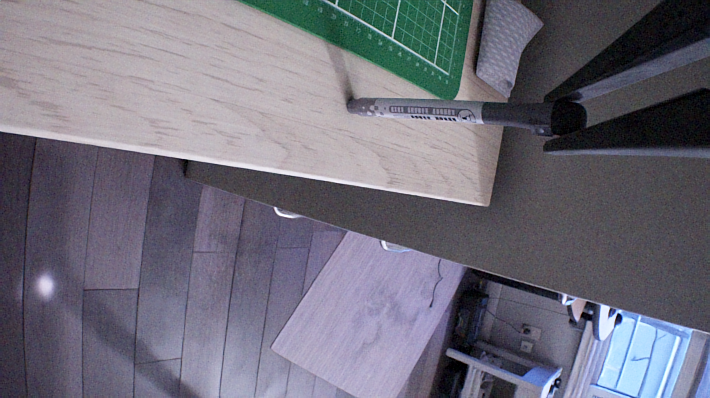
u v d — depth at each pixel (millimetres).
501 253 419
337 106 228
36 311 692
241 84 182
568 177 380
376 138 258
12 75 112
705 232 293
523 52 418
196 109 168
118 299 829
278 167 206
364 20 227
